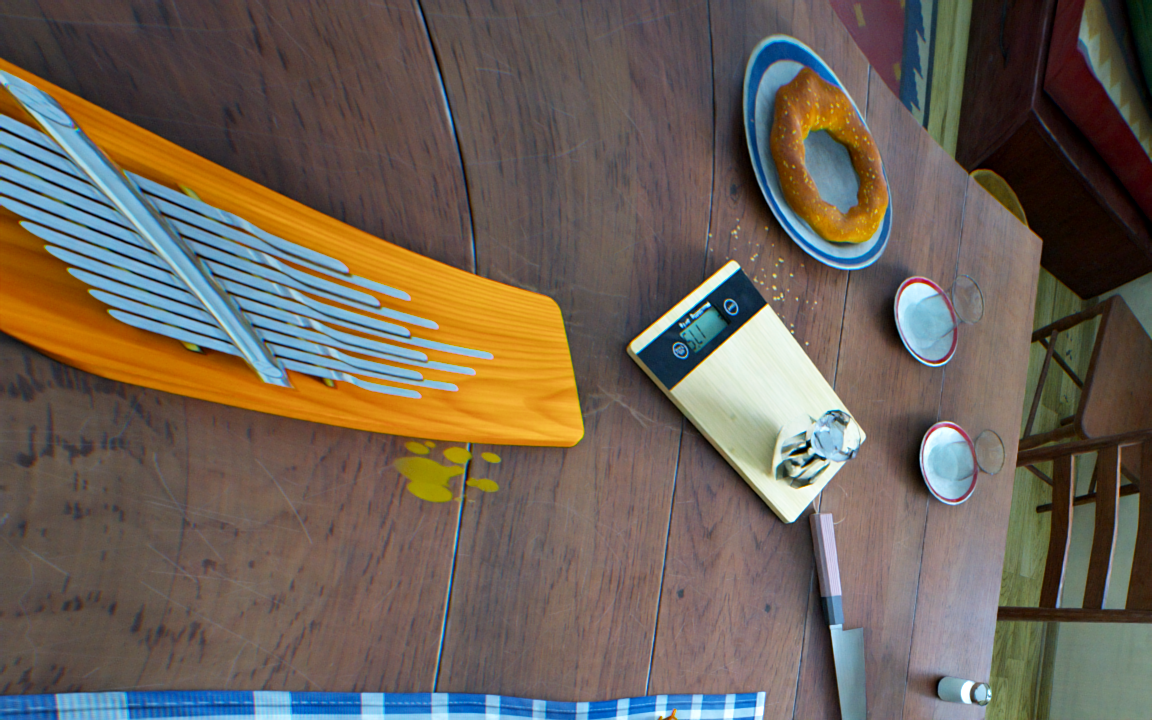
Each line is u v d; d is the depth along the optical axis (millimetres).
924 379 831
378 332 466
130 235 435
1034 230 1928
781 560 708
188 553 454
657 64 610
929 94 1740
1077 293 2212
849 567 769
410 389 478
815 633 742
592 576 583
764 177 651
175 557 452
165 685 453
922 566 847
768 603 701
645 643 618
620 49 593
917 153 802
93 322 429
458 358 493
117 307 429
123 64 466
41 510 439
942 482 856
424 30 526
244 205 454
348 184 494
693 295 611
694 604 647
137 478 448
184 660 455
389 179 504
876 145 737
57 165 431
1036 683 2199
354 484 483
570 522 569
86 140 429
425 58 523
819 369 727
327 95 497
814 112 664
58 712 442
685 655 644
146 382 442
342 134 497
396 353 466
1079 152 1682
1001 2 1730
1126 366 1664
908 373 813
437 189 516
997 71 1705
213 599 457
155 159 445
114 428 447
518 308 515
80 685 445
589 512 579
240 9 488
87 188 433
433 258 510
